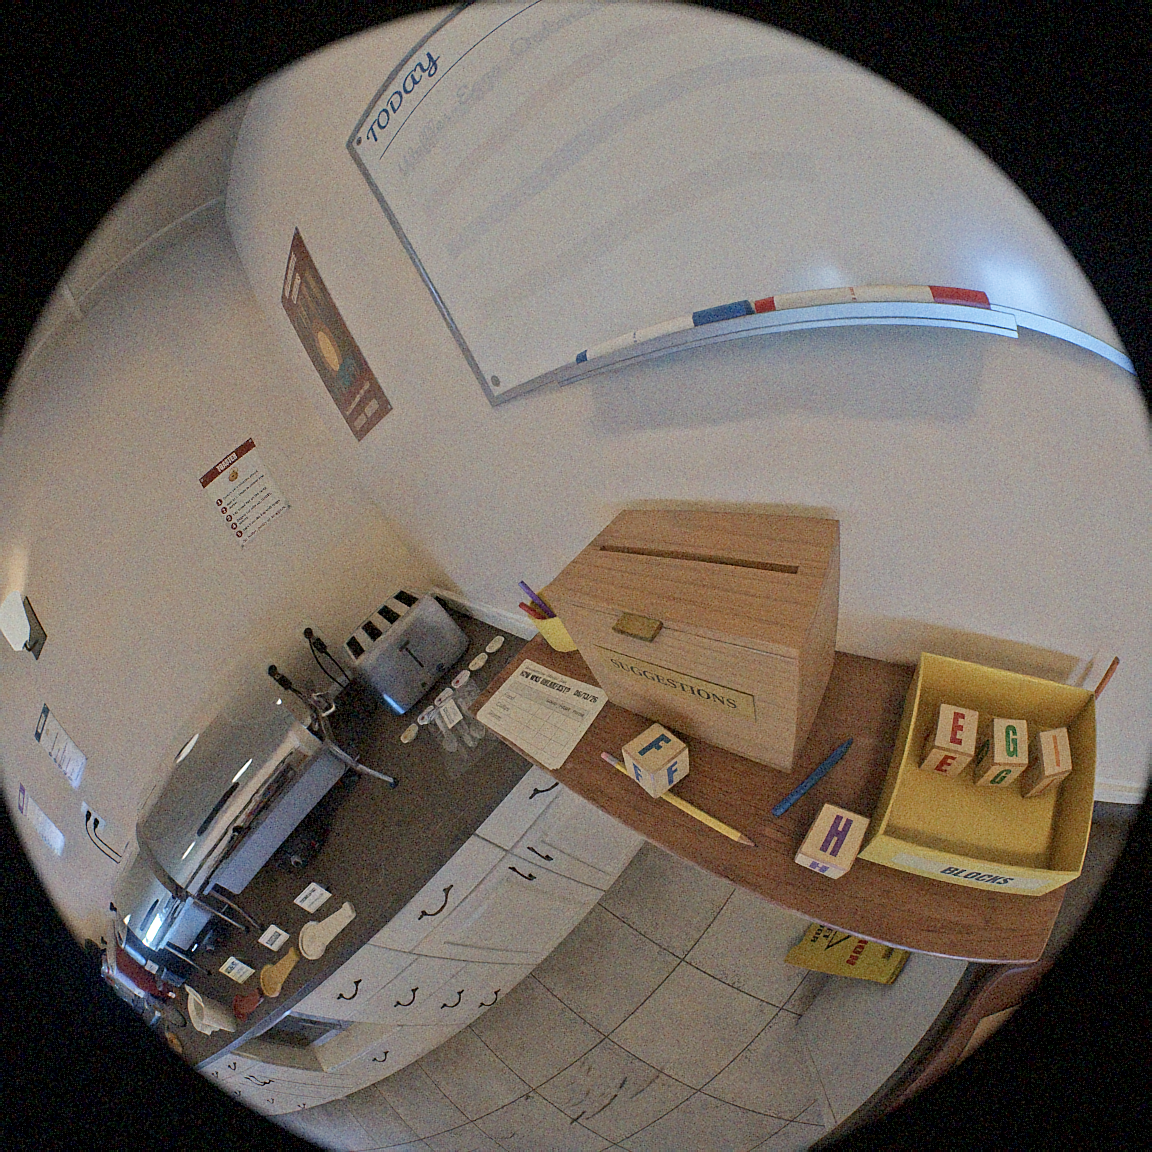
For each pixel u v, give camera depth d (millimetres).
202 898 385
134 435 427
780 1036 416
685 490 317
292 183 203
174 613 617
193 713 492
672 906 966
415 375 438
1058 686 99
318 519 896
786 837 213
